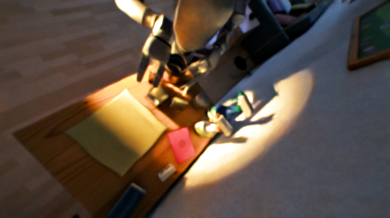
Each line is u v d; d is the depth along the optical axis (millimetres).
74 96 1047
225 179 353
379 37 410
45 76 998
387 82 273
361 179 175
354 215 153
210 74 1778
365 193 162
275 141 348
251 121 546
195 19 477
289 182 234
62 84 1032
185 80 647
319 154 241
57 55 1064
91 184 396
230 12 474
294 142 303
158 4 1677
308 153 257
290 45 1611
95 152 416
